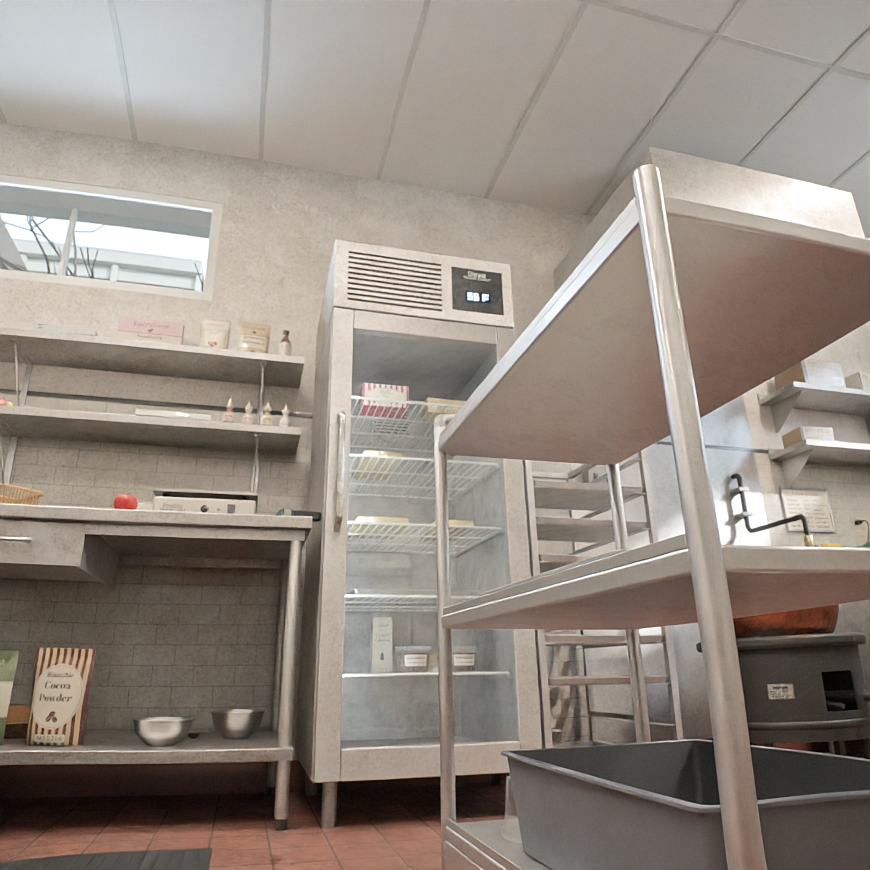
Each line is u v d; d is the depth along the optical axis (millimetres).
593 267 708
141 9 2570
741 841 433
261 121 3138
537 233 3682
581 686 2876
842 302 765
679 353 557
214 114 3096
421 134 3233
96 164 3140
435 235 3501
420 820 1964
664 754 991
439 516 1232
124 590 2553
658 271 587
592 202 3714
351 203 3433
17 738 2049
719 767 456
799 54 2789
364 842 1708
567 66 2869
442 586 1187
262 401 2944
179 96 2990
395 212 3485
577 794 730
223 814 2047
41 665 1974
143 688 2455
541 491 2459
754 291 742
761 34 2699
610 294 745
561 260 3660
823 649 2295
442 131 3217
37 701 1914
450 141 3278
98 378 2802
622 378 962
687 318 799
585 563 740
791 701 2259
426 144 3295
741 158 3396
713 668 475
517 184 3573
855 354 4002
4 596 2438
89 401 2761
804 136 3239
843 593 691
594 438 1213
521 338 899
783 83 2935
